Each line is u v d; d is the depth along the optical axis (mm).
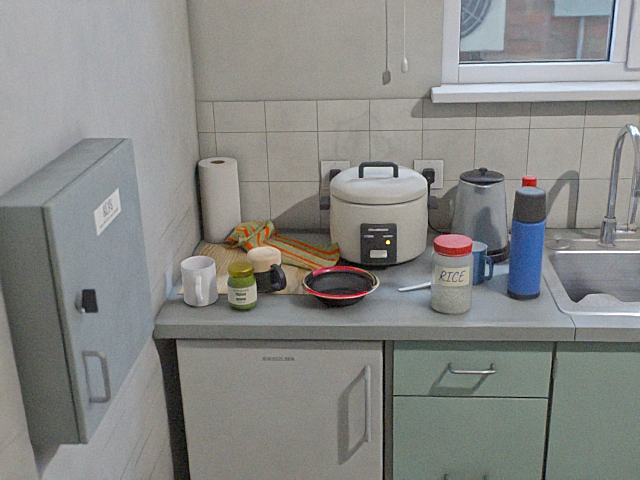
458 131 2248
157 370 1878
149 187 1815
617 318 1783
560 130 2227
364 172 2094
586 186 2280
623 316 1791
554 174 2274
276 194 2355
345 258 2099
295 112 2262
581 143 2236
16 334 1127
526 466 1913
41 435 1188
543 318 1793
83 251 1169
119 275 1331
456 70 2239
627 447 1874
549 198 2301
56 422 1177
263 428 1928
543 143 2244
